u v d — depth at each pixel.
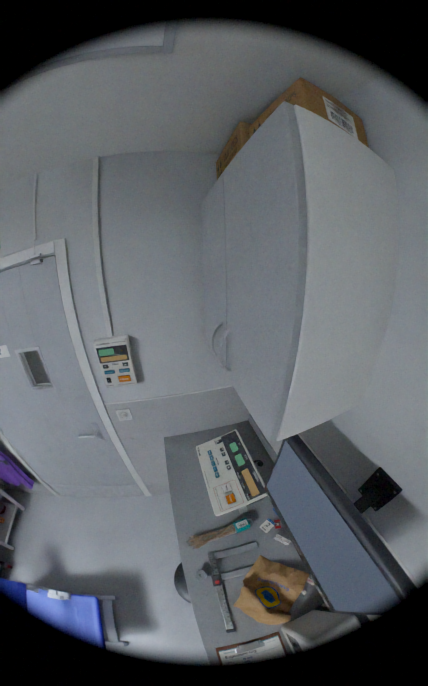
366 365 0.353
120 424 1.005
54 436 0.932
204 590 0.321
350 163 0.171
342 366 0.321
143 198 0.630
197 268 0.803
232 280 0.451
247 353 0.423
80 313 0.740
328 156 0.163
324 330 0.271
